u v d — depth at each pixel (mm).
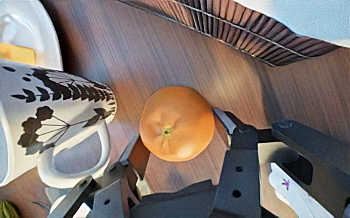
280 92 111
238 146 59
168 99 90
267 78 111
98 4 140
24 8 150
